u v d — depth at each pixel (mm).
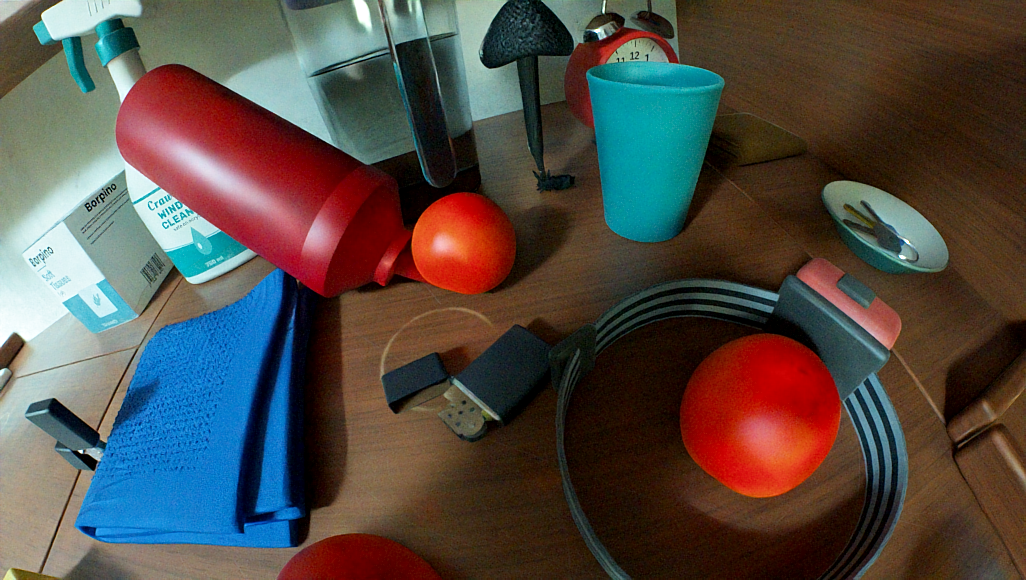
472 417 135
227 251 247
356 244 163
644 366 153
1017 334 105
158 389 145
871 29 169
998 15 70
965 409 82
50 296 264
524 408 146
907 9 129
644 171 176
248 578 94
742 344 102
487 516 115
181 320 221
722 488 109
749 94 365
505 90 433
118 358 198
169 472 107
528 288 197
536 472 125
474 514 116
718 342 155
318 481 127
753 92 356
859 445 104
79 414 154
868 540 68
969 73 105
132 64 136
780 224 215
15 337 237
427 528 113
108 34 110
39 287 250
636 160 173
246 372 147
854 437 108
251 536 104
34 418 80
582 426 137
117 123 116
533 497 118
